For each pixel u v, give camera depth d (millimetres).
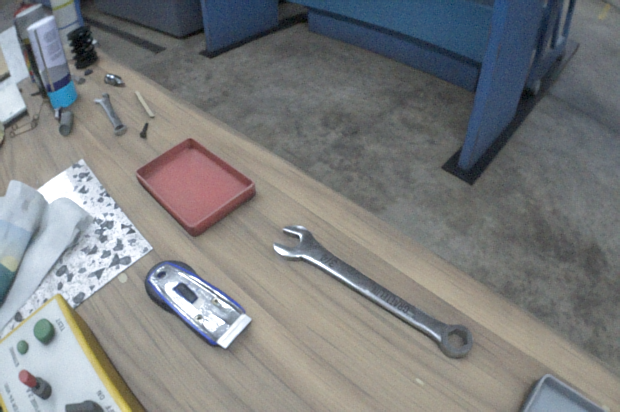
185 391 314
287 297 388
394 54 2666
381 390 320
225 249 429
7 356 250
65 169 529
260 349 348
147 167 505
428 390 318
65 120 589
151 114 618
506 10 1235
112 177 513
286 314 375
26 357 254
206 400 310
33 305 359
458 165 1844
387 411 306
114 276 396
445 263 416
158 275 398
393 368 335
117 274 398
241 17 2803
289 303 383
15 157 560
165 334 354
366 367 336
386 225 454
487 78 1473
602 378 304
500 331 356
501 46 1360
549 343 341
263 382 325
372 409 308
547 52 2419
